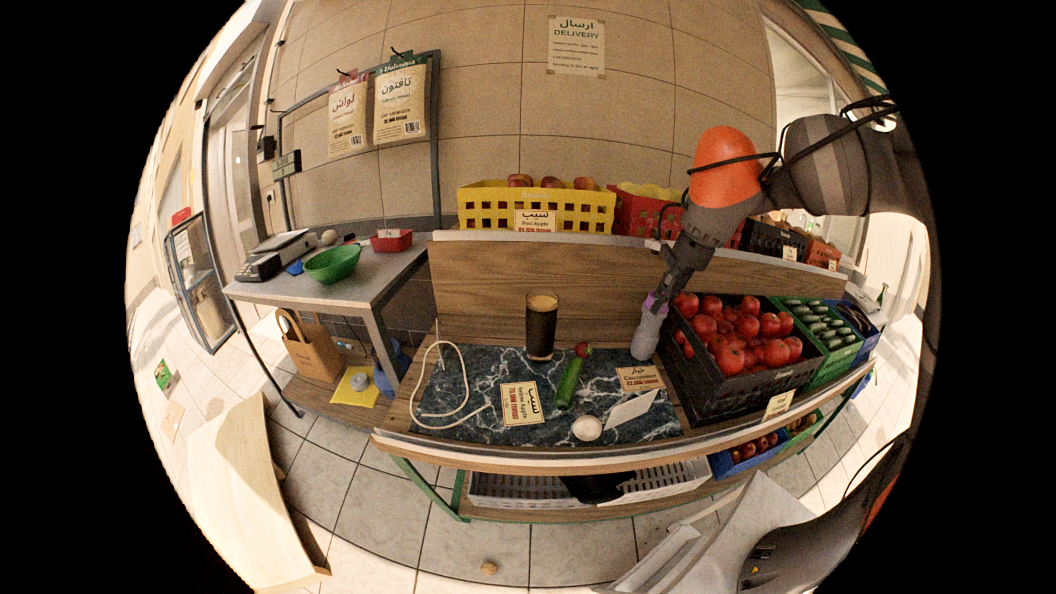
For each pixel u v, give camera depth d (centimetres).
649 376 50.4
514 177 68.7
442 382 48.4
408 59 57.7
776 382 35.1
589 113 77.9
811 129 11.9
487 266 63.0
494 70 70.1
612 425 39.7
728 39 48.6
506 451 32.5
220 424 49.8
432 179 85.4
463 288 66.2
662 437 37.1
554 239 59.1
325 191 90.5
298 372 97.8
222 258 106.4
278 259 63.9
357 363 112.8
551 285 65.1
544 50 65.5
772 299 56.5
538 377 51.1
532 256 61.5
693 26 50.0
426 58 58.4
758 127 69.2
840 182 10.8
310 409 83.1
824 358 32.9
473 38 62.2
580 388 48.5
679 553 42.3
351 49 56.3
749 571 12.1
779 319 44.6
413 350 126.7
